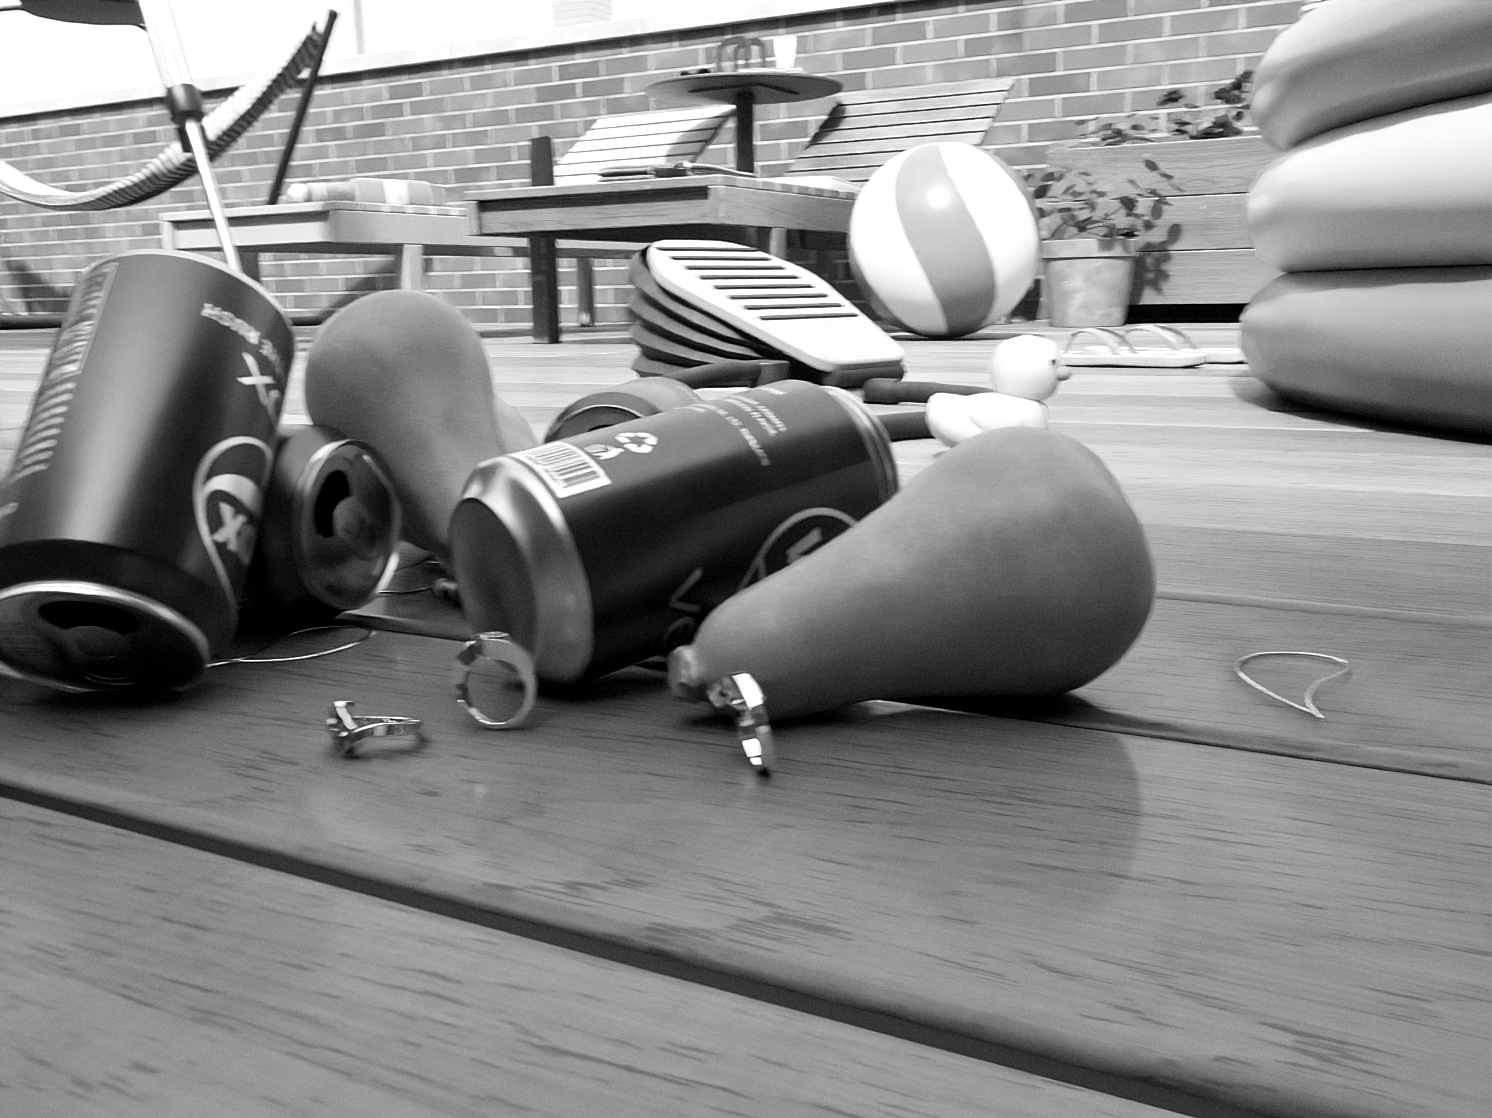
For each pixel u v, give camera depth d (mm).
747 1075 183
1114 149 3721
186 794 291
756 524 362
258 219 3180
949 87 4026
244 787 294
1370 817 266
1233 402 1207
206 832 275
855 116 4089
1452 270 894
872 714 337
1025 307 4350
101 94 6258
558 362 2169
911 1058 186
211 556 351
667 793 286
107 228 6444
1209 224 3635
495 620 366
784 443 373
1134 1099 180
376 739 325
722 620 323
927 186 2655
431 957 217
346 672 384
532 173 2830
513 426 530
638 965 219
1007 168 2723
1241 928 221
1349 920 223
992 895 235
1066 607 317
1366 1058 184
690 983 208
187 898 240
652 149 4363
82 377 359
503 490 341
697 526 351
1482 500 651
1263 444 887
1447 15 843
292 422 1179
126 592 333
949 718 333
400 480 454
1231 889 236
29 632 346
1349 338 959
